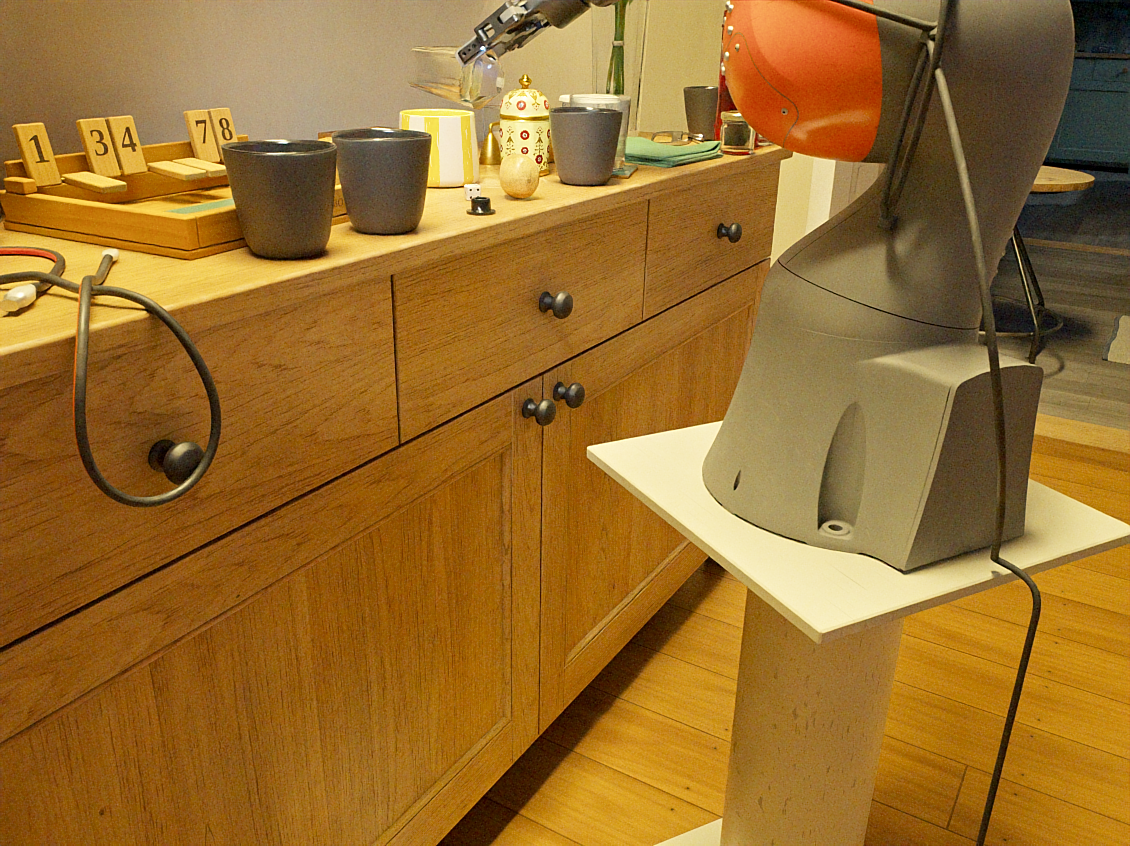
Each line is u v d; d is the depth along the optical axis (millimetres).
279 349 749
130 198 948
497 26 1143
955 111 646
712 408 1629
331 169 756
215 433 660
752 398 777
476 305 963
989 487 709
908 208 693
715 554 732
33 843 663
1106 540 756
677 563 1625
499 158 1303
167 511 690
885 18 619
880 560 719
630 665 1618
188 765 772
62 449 610
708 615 1761
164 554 697
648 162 1334
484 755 1183
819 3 636
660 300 1337
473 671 1130
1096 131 7584
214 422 658
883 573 702
